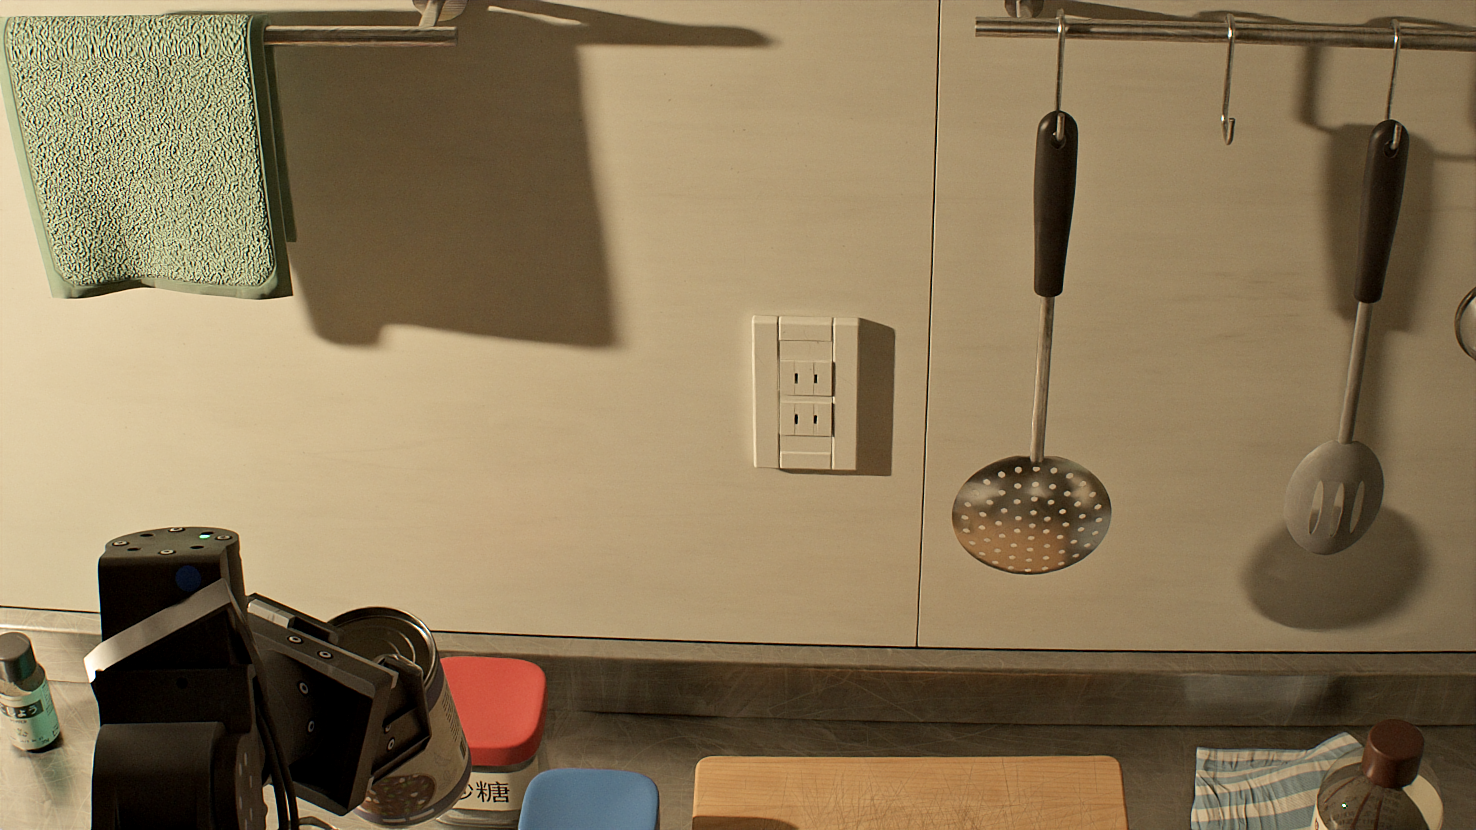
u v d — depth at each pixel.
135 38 1.350
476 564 1.647
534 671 1.603
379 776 1.133
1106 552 1.596
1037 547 1.512
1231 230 1.446
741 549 1.619
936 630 1.647
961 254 1.473
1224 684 1.626
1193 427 1.532
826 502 1.591
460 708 1.575
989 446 1.554
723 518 1.605
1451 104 1.384
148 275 1.447
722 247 1.484
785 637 1.662
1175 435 1.537
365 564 1.656
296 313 1.539
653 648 1.664
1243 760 1.614
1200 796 1.571
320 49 1.428
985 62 1.397
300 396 1.577
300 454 1.605
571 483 1.599
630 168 1.457
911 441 1.556
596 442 1.578
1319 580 1.597
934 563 1.613
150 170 1.399
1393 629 1.617
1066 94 1.404
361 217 1.493
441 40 1.343
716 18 1.395
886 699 1.657
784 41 1.400
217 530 1.023
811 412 1.538
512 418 1.572
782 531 1.608
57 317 1.558
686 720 1.679
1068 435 1.544
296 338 1.551
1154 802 1.591
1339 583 1.597
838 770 1.601
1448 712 1.628
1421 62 1.370
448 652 1.667
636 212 1.475
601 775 1.517
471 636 1.680
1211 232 1.449
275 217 1.405
